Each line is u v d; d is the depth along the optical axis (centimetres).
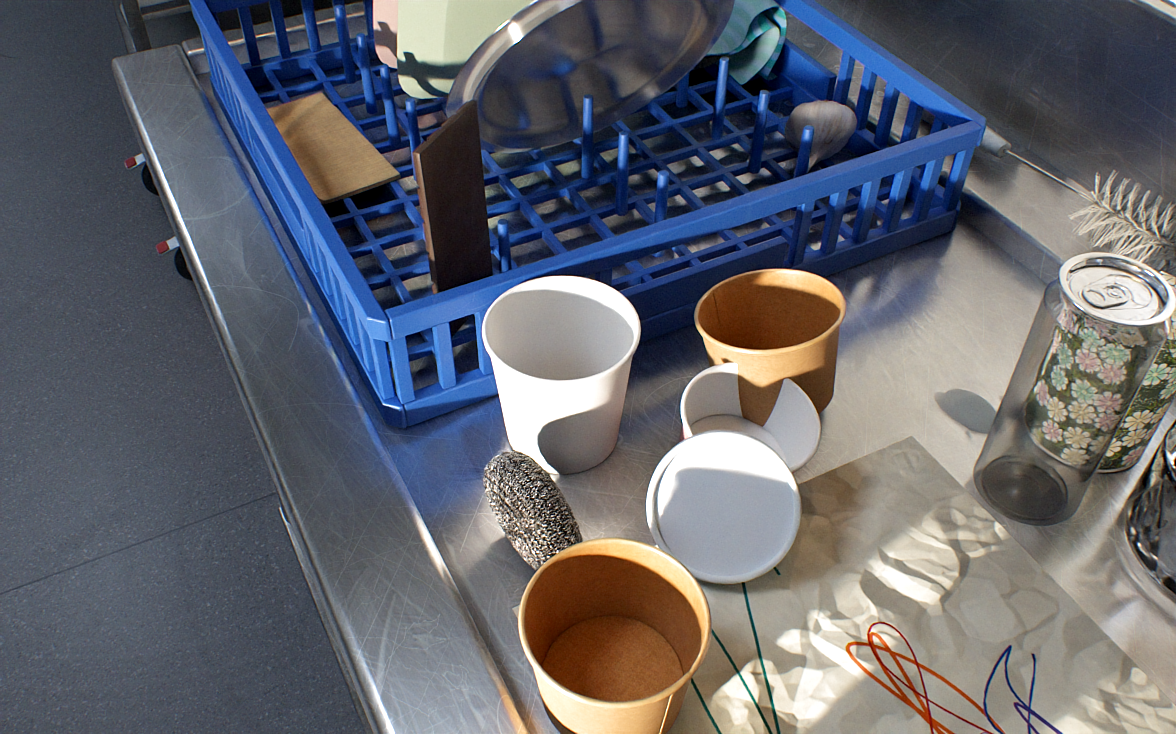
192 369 201.5
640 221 89.5
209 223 85.2
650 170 94.8
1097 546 65.9
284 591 166.6
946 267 85.1
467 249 75.1
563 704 53.4
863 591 63.6
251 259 82.0
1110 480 69.6
